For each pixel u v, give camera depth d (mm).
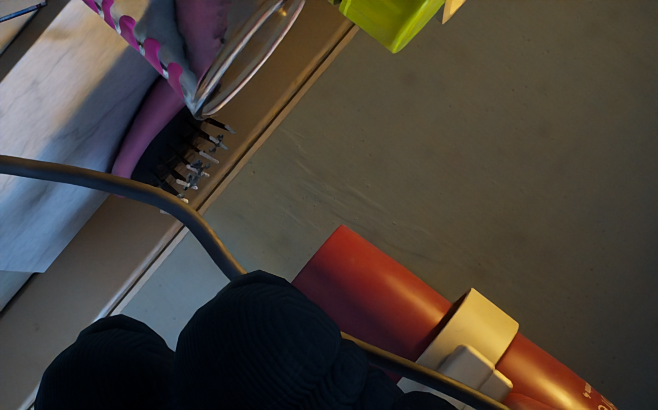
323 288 698
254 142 805
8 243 655
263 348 113
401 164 810
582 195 808
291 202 808
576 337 802
